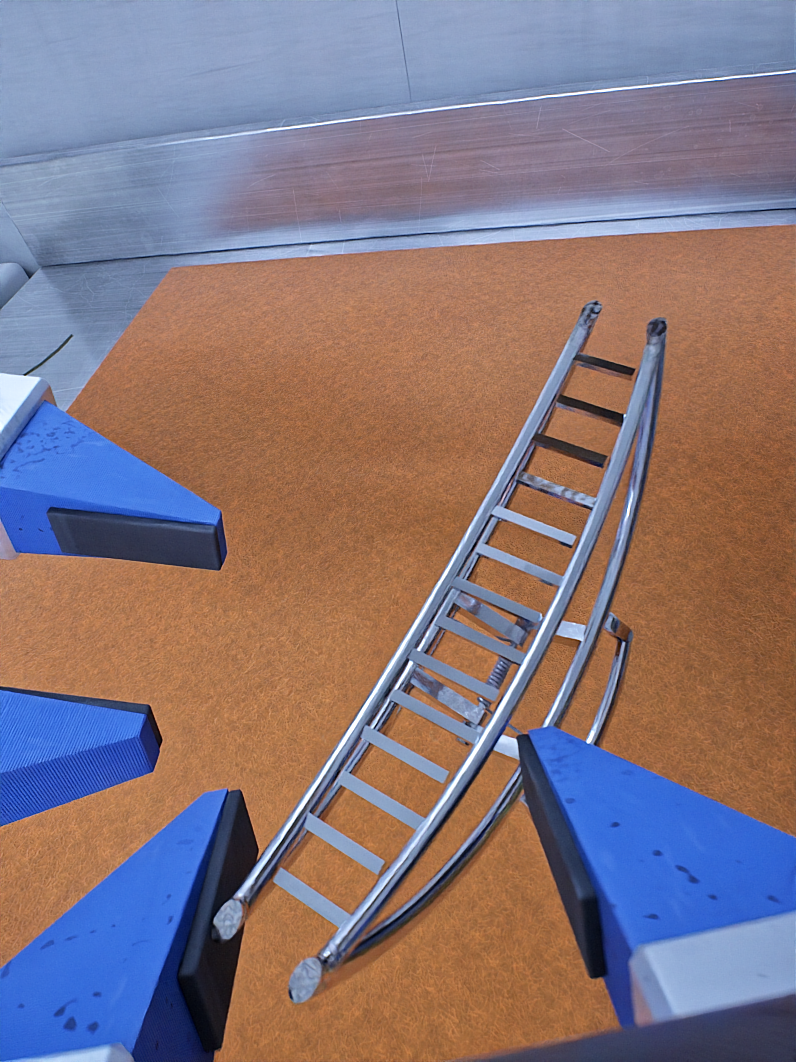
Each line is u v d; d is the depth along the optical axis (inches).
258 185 18.90
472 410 13.68
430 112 16.72
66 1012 2.60
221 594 11.70
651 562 10.65
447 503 12.17
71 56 18.06
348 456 13.42
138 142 18.85
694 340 13.93
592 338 14.53
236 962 3.37
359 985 7.65
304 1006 7.60
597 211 17.79
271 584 11.66
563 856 3.11
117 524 5.15
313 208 19.12
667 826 3.01
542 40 15.97
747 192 16.76
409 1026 7.32
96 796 9.68
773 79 14.90
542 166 17.20
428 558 11.45
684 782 8.47
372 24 16.34
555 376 4.71
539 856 8.21
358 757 4.56
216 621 11.34
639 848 2.91
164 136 18.78
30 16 17.46
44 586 12.54
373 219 19.06
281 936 8.11
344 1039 7.34
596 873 2.82
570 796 3.36
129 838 9.20
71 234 21.10
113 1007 2.58
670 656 9.58
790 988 2.05
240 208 19.50
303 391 15.04
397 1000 7.49
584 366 4.69
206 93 18.21
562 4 15.37
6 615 12.23
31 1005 2.66
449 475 12.61
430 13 15.96
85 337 18.66
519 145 16.93
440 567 11.28
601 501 4.44
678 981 2.15
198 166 18.78
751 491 11.20
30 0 17.17
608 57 15.99
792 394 12.47
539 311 15.49
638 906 2.61
